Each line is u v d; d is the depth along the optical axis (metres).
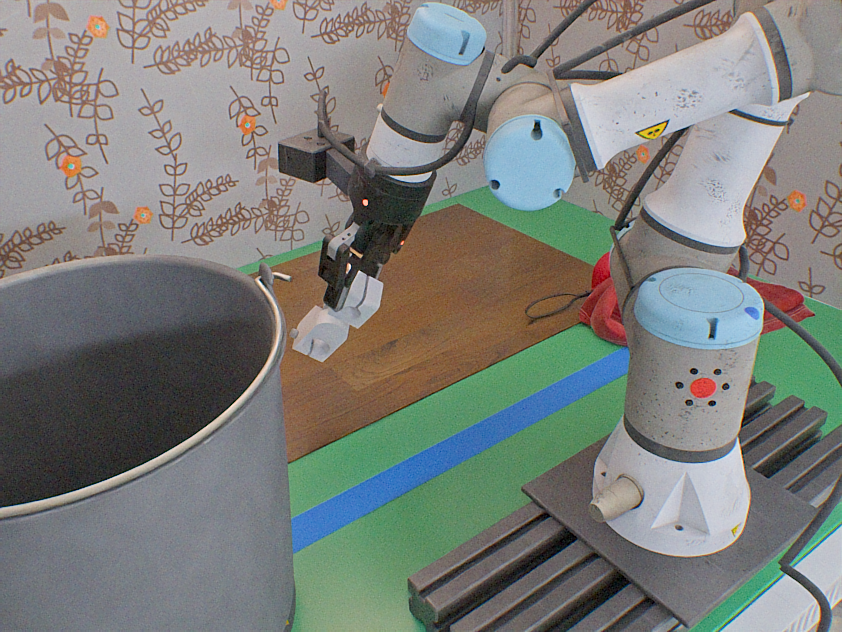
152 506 0.417
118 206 1.053
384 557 0.680
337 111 1.197
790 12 0.468
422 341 0.980
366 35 1.176
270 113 1.132
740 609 0.615
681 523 0.606
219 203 1.140
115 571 0.424
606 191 1.273
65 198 1.008
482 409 0.856
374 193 0.674
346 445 0.815
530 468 0.769
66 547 0.402
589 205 1.316
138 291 0.632
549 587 0.602
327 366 0.942
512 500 0.732
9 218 0.977
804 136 0.963
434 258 1.185
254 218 1.184
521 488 0.683
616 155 1.230
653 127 0.508
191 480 0.430
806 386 0.860
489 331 0.992
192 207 1.117
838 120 0.922
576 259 1.156
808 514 0.636
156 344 0.656
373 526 0.713
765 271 1.071
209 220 1.141
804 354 0.914
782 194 1.013
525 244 1.210
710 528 0.594
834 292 0.996
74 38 0.941
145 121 1.030
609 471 0.633
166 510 0.425
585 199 1.320
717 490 0.589
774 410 0.764
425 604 0.594
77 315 0.633
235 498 0.469
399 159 0.654
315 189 1.229
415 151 0.649
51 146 0.973
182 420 0.690
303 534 0.709
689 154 0.619
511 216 1.316
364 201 0.683
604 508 0.588
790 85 0.479
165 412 0.688
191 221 1.125
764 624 0.604
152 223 1.091
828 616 0.560
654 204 0.644
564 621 0.594
